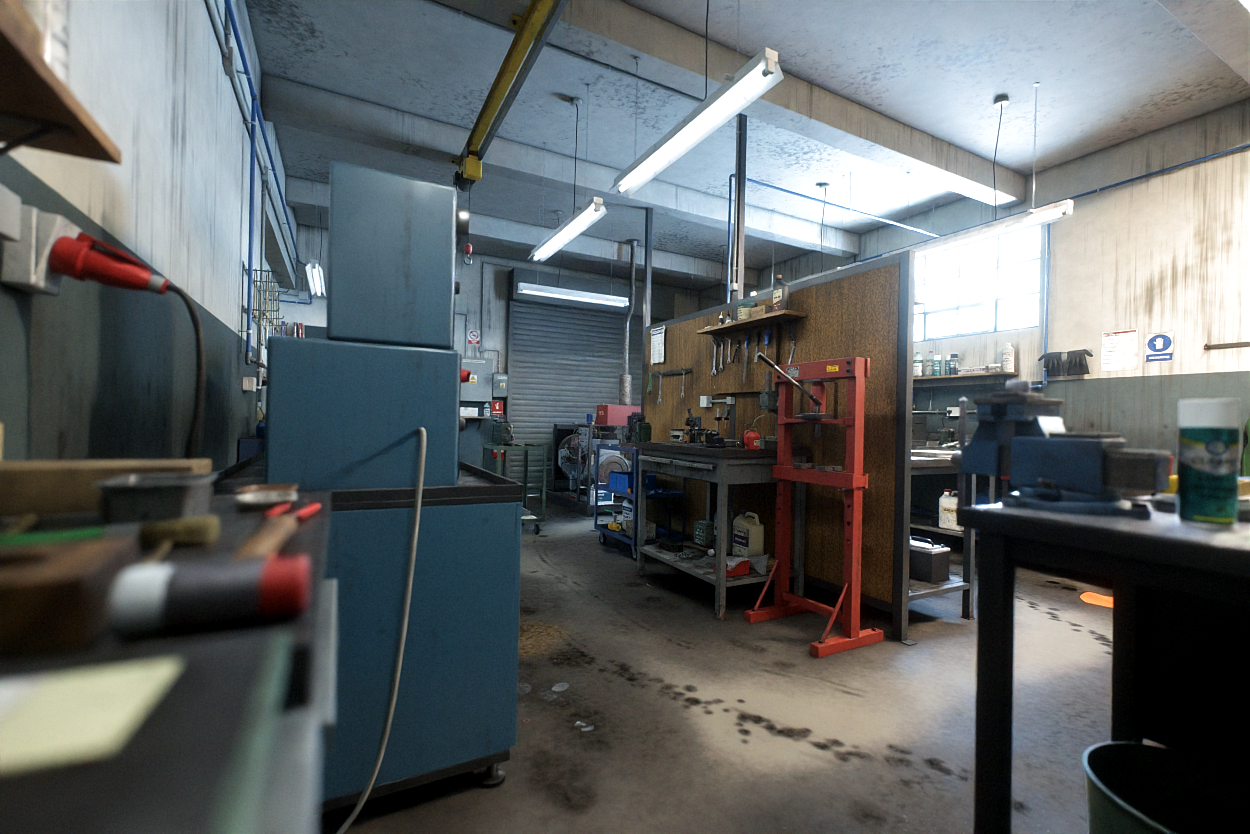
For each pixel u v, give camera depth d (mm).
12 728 191
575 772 1583
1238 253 3499
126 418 1391
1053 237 4402
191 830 148
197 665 244
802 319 3198
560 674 2189
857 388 2506
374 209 1357
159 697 216
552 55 3198
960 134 3959
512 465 7232
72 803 157
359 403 1344
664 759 1654
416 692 1403
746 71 2040
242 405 3014
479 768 1482
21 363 933
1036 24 2880
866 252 5967
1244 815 925
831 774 1602
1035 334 4500
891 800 1497
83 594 302
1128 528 761
